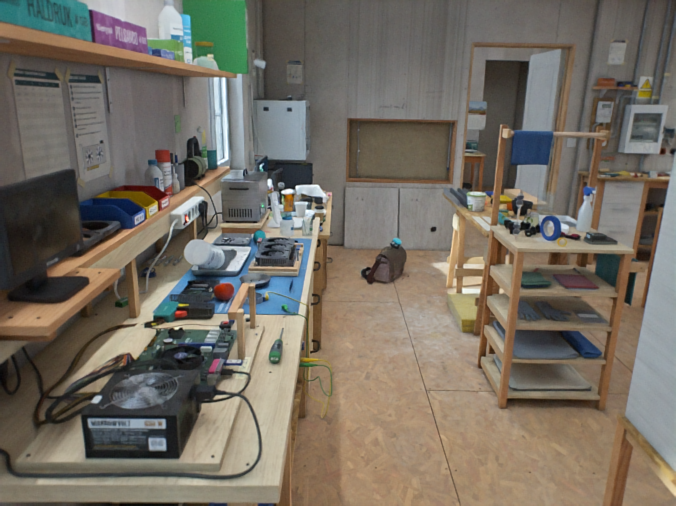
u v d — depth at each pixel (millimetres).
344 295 4154
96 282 1041
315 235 2433
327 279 4508
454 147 5289
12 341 912
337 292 4214
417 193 5379
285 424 1033
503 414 2635
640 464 2302
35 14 868
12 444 963
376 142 5392
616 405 2740
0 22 774
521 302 2803
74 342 1352
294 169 4648
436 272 4752
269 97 5132
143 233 1514
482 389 2855
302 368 2496
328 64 5053
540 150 2685
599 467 2275
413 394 2791
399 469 2229
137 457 902
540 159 2697
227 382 1145
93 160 1564
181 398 929
